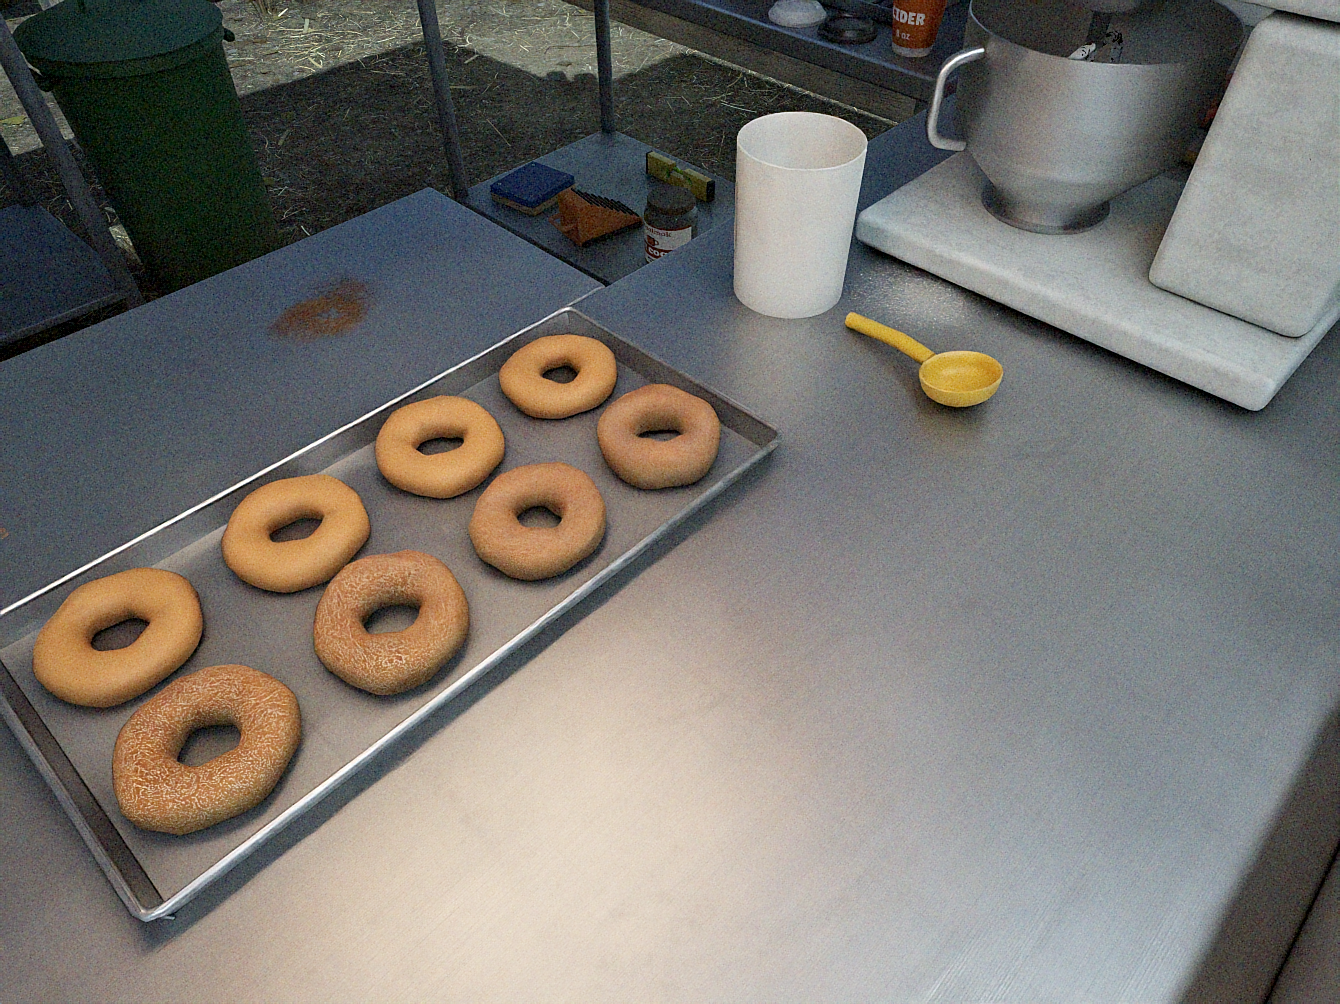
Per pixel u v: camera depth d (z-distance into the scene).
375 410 0.664
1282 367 0.676
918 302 0.797
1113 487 0.641
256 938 0.435
